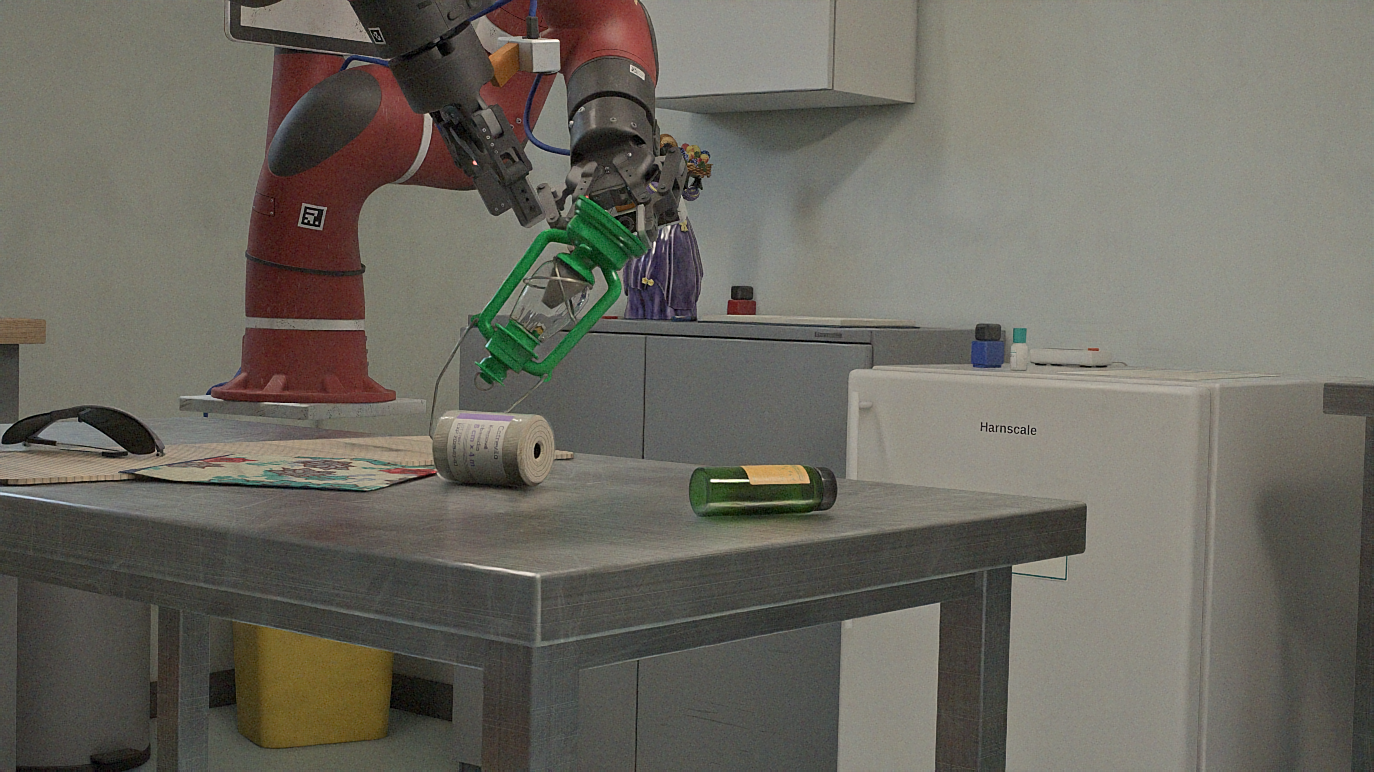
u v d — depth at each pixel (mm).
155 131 4272
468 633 1088
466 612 1087
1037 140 3427
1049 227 3416
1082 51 3369
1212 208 3226
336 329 2265
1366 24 3059
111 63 4181
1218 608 2646
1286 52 3141
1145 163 3299
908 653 2854
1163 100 3276
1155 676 2608
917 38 3578
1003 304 3477
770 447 3262
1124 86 3320
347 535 1195
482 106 1599
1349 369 3088
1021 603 2734
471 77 1595
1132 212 3316
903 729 2862
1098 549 2657
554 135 4152
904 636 2857
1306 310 3129
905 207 3602
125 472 1488
